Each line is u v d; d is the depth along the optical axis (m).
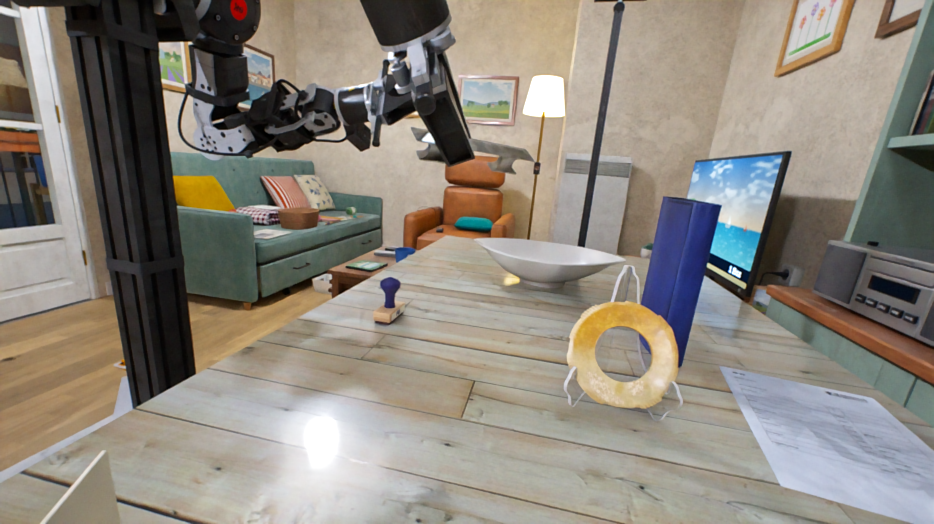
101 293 2.457
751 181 1.426
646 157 2.521
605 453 0.310
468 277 0.782
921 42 0.763
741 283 1.402
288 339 0.459
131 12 0.472
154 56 0.503
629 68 2.419
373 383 0.382
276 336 0.464
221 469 0.265
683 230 0.439
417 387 0.381
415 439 0.309
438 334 0.505
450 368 0.422
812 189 1.449
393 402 0.354
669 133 2.461
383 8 0.253
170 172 0.544
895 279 0.673
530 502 0.258
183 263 0.580
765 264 1.685
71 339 1.917
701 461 0.310
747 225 1.413
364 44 3.767
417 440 0.308
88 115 0.486
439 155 0.357
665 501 0.268
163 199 0.549
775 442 0.340
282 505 0.241
